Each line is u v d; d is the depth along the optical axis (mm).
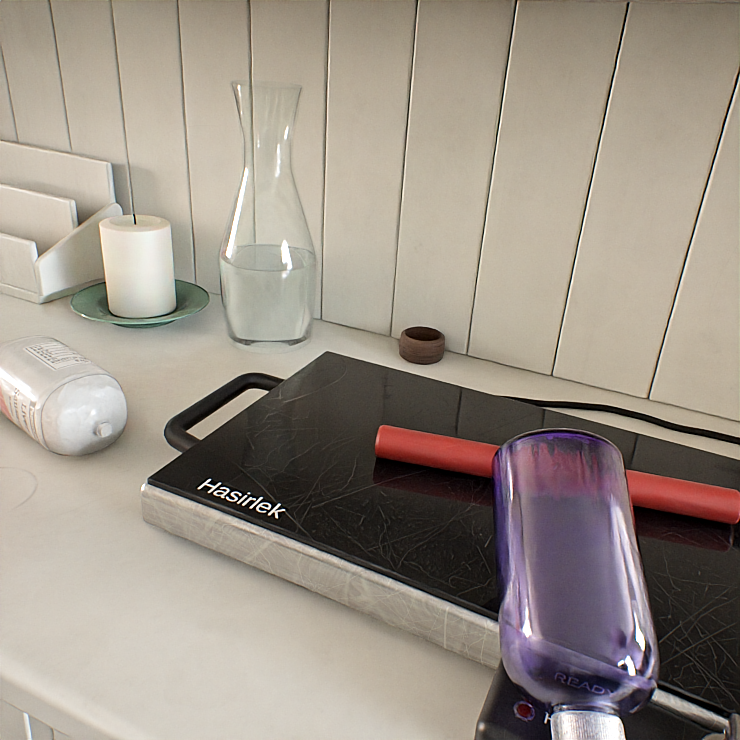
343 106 670
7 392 504
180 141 769
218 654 357
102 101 797
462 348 705
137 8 733
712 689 307
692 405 625
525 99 595
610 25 550
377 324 740
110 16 752
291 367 660
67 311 753
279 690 340
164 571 407
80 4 763
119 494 470
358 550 370
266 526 387
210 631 370
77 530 436
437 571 359
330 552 371
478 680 352
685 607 350
